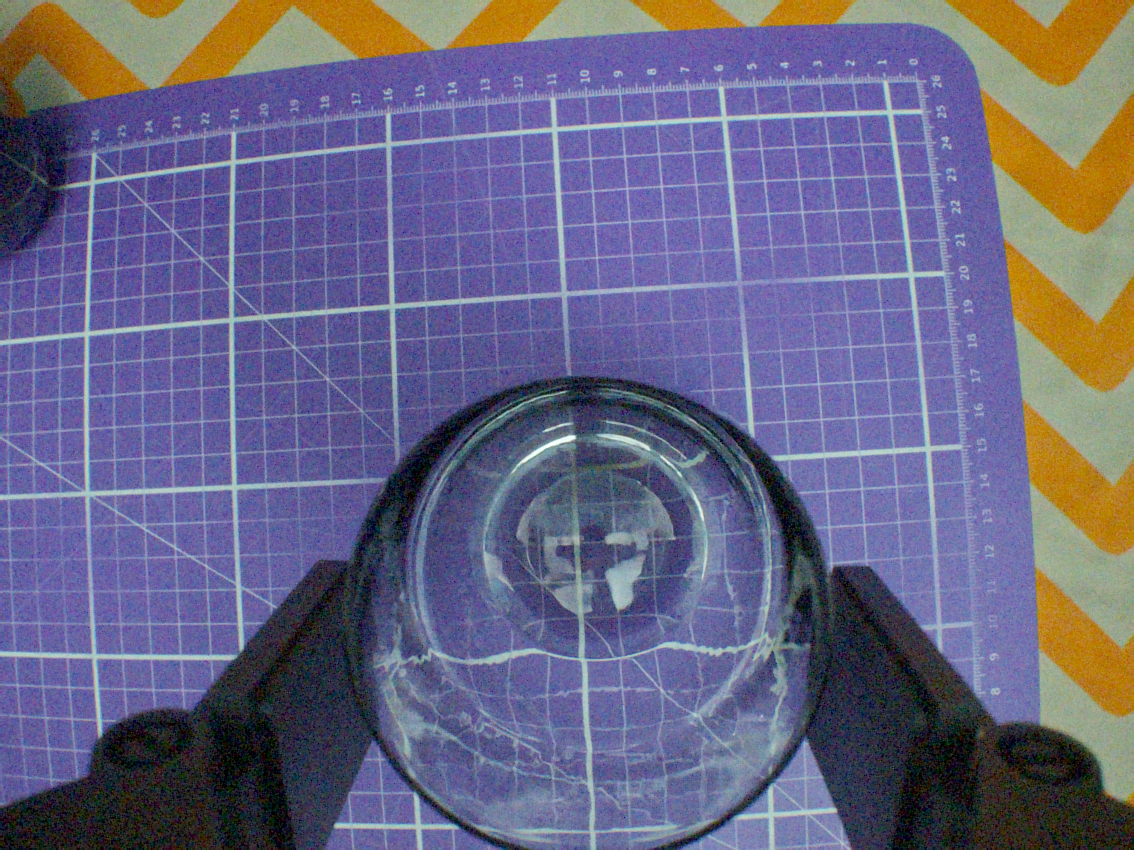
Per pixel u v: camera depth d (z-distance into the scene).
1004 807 0.063
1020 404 0.202
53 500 0.218
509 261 0.214
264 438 0.215
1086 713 0.197
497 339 0.212
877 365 0.205
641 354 0.210
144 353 0.219
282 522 0.213
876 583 0.105
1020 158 0.209
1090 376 0.203
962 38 0.213
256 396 0.216
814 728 0.113
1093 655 0.198
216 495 0.214
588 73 0.216
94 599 0.215
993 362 0.203
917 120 0.210
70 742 0.212
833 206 0.209
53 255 0.223
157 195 0.222
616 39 0.217
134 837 0.060
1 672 0.215
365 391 0.214
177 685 0.211
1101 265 0.205
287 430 0.214
